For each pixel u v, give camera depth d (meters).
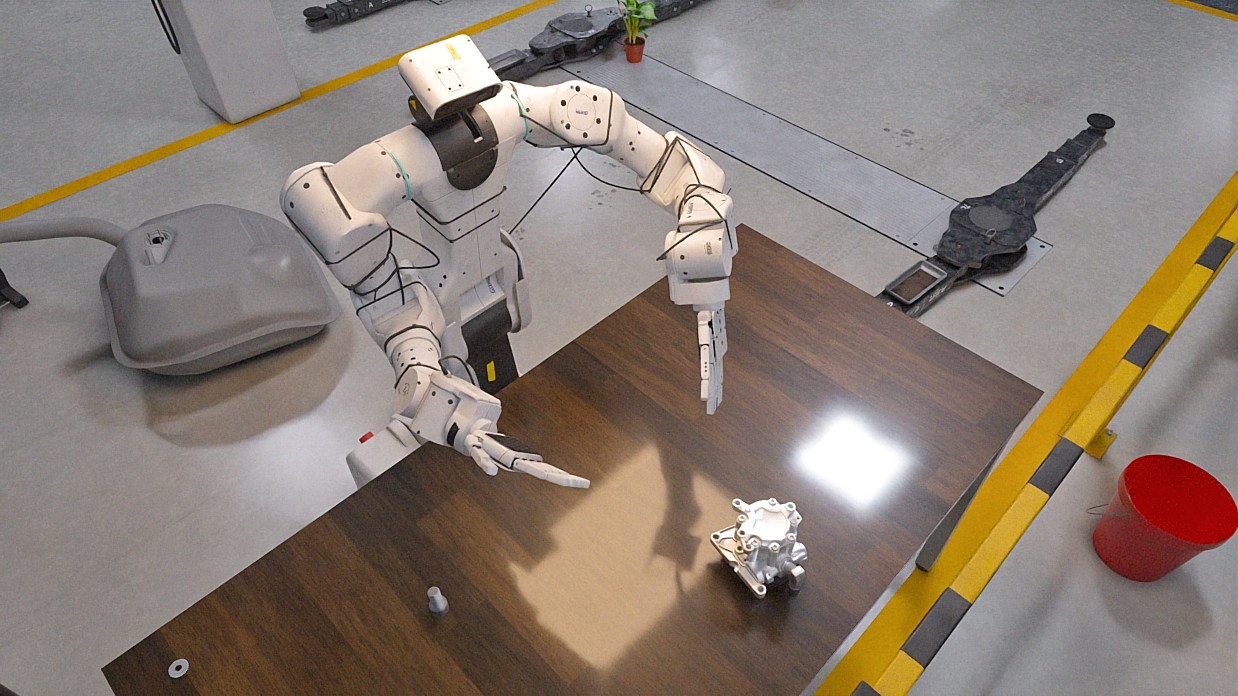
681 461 1.561
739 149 3.720
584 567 1.403
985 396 1.680
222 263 2.617
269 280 2.653
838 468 1.551
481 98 1.188
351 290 1.417
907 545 1.435
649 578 1.389
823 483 1.527
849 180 3.550
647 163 1.512
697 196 1.273
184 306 2.484
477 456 1.037
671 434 1.607
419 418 1.171
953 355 1.761
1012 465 2.489
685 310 1.857
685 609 1.350
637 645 1.306
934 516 1.477
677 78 4.187
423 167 1.207
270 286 2.629
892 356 1.758
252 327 2.553
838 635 1.319
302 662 1.285
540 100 1.326
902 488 1.520
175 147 3.714
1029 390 1.692
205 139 3.763
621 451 1.577
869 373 1.723
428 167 1.213
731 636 1.317
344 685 1.260
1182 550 2.037
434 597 1.298
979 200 3.222
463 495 1.505
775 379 1.710
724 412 1.647
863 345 1.781
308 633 1.318
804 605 1.356
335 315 2.799
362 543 1.433
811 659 1.292
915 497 1.506
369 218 1.167
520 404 1.659
